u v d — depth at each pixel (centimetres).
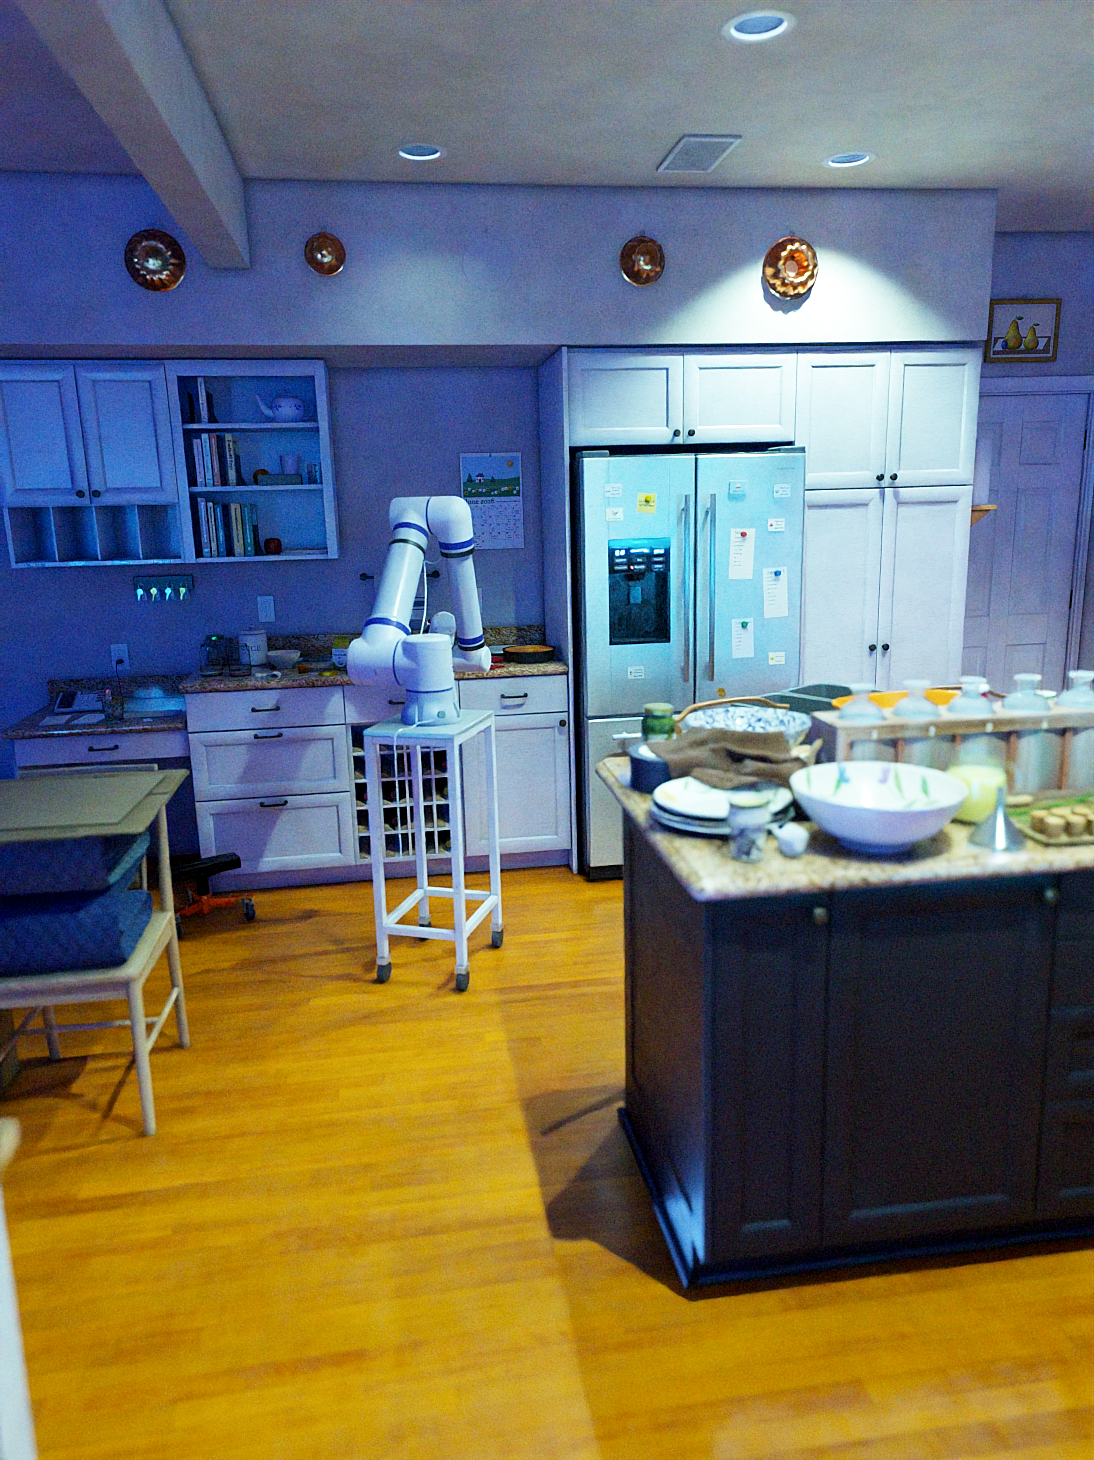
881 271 413.8
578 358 405.6
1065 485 515.8
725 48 276.0
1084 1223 226.1
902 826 187.9
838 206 406.2
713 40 271.0
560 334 400.1
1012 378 497.4
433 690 335.7
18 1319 210.8
